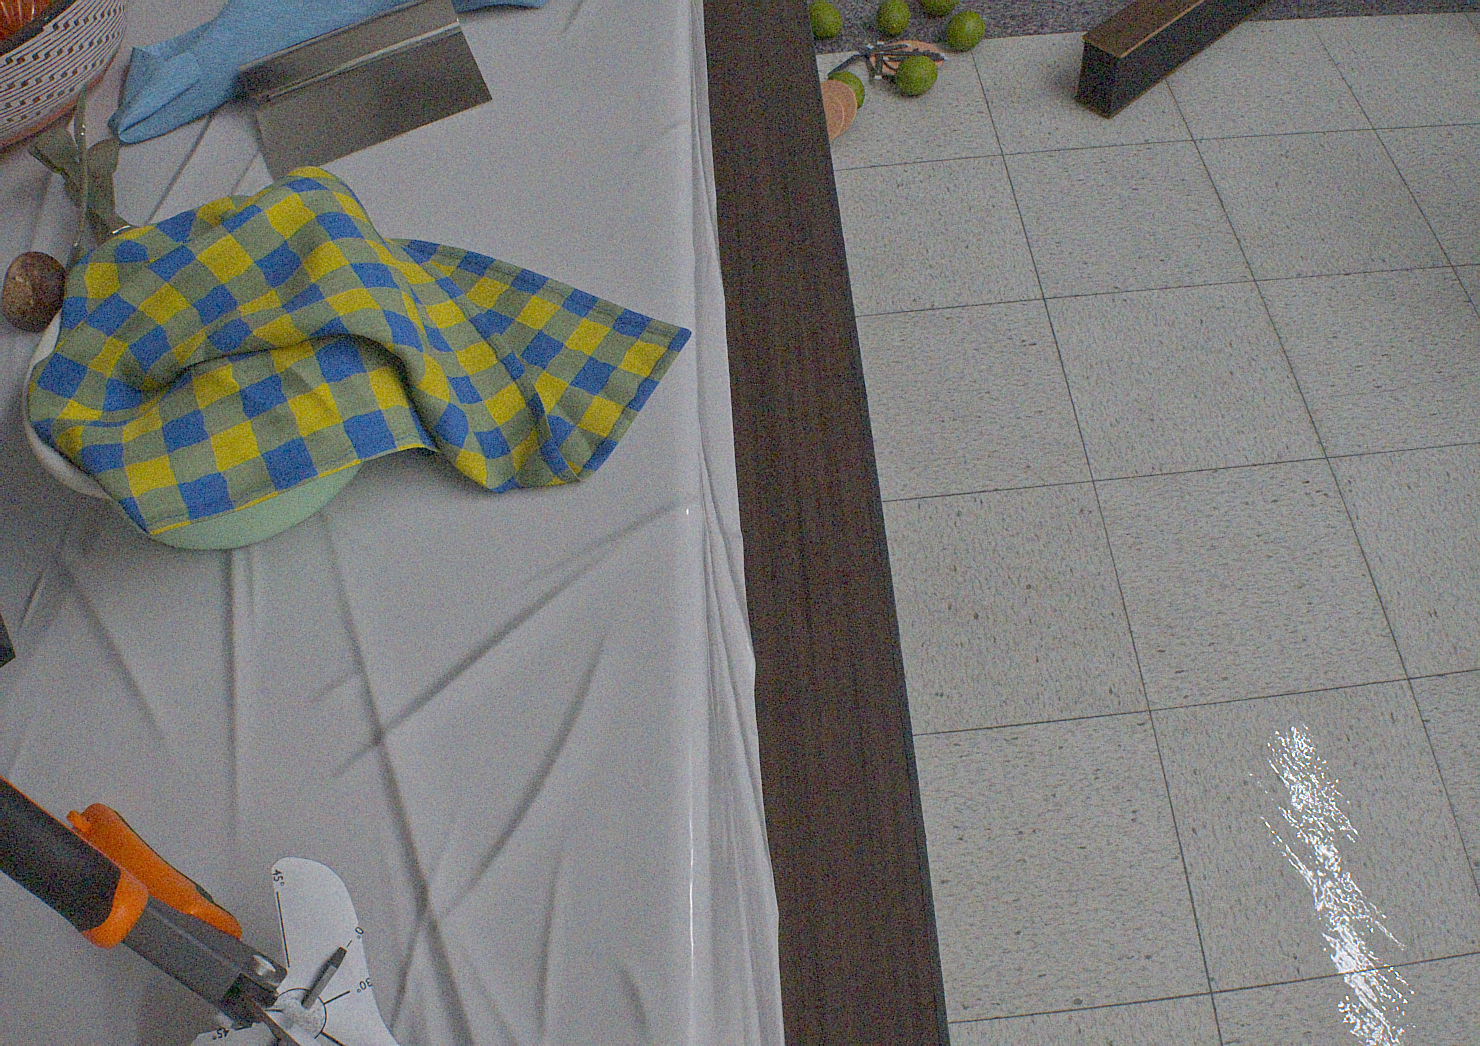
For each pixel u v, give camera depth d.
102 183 0.698
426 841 0.453
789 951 0.701
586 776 0.454
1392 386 1.408
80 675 0.514
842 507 0.878
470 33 0.765
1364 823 1.114
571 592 0.505
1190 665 1.234
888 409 1.468
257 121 0.738
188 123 0.749
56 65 0.707
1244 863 1.108
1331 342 1.456
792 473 0.900
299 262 0.522
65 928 0.446
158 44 0.803
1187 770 1.169
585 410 0.559
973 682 1.252
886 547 0.854
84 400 0.509
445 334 0.596
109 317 0.498
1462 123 1.668
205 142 0.732
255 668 0.507
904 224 1.648
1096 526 1.343
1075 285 1.552
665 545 0.504
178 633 0.521
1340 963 1.042
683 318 0.577
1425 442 1.356
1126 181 1.656
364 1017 0.387
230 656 0.511
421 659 0.501
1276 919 1.074
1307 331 1.470
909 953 0.693
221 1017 0.350
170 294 0.514
